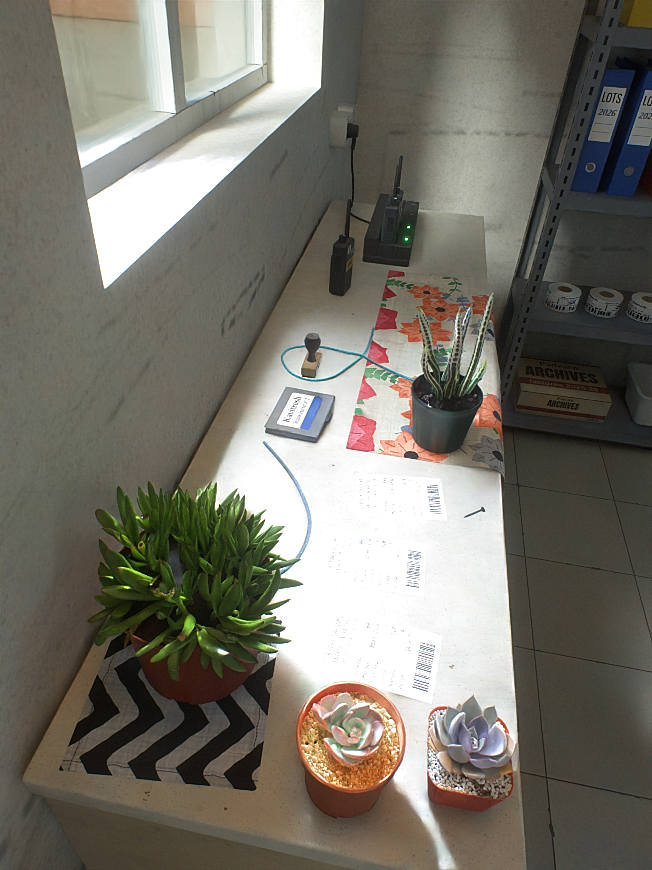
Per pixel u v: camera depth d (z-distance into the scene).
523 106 1.965
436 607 0.691
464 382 0.867
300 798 0.530
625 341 2.029
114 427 0.632
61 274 0.496
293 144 1.232
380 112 2.052
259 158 1.007
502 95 1.957
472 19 1.849
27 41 0.414
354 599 0.694
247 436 0.912
